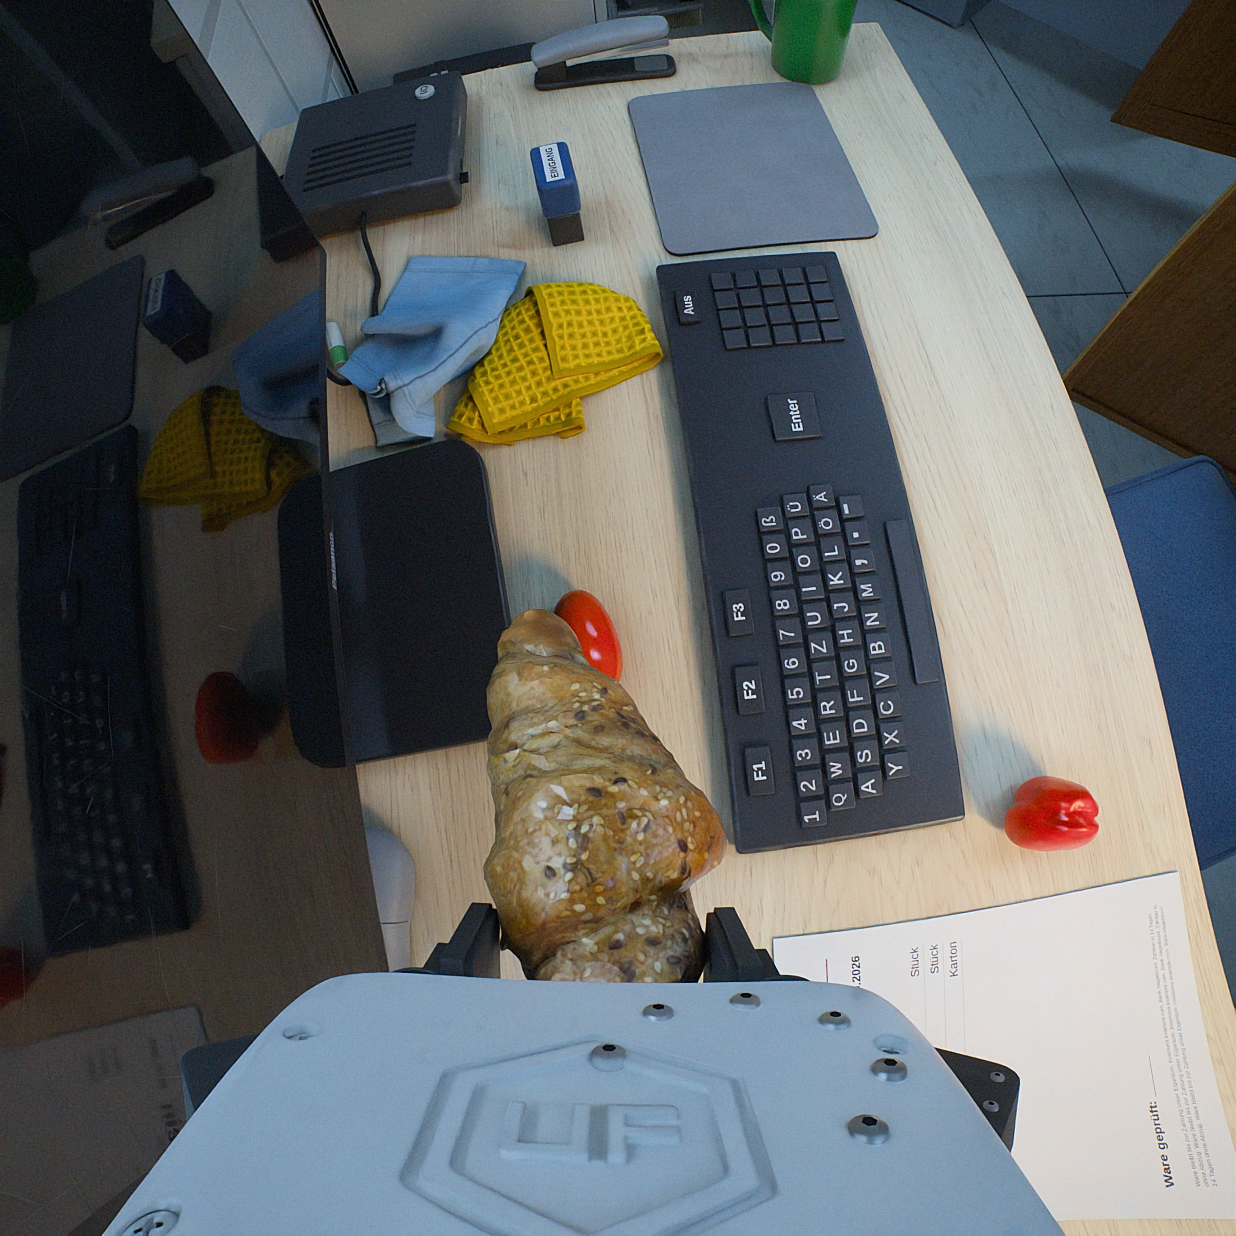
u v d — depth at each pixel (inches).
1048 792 14.30
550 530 19.20
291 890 10.59
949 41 61.18
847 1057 3.09
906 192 21.14
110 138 8.62
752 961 5.35
